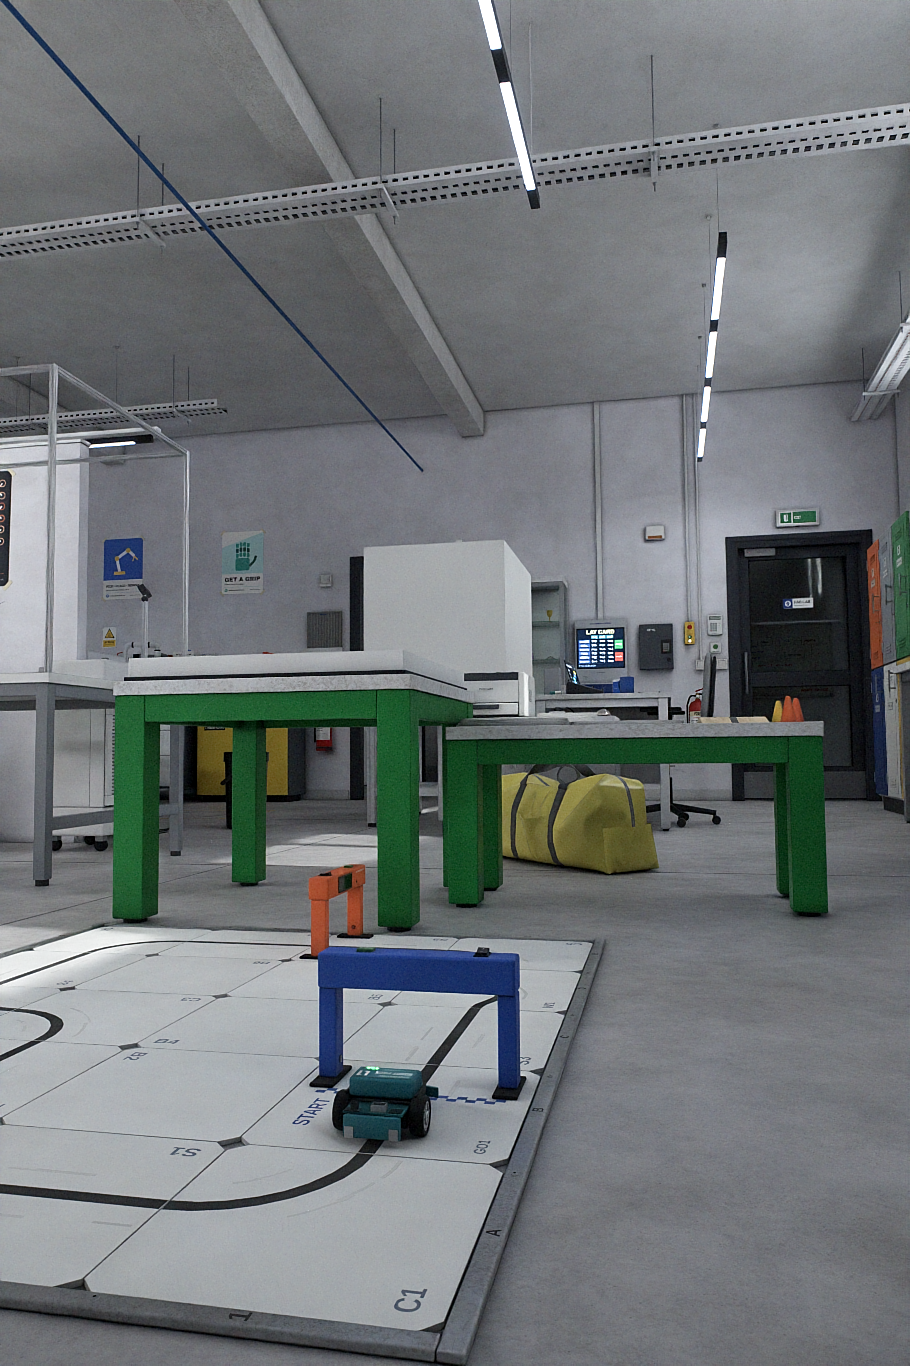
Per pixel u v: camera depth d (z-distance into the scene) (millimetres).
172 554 9499
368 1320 738
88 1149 1062
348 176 5157
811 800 2534
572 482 8706
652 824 5714
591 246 6014
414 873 2390
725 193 5453
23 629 4957
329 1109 1175
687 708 8267
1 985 1825
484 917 2561
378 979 1262
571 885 3155
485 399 8611
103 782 4378
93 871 3647
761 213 5660
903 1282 795
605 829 3438
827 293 6662
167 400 8568
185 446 9541
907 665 5389
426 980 1249
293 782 8758
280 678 2457
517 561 6161
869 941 2198
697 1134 1104
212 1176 991
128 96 4606
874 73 4494
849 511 8192
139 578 9557
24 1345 720
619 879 3292
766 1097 1220
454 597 5683
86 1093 1238
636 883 3189
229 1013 1613
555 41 4273
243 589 9316
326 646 9061
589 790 3566
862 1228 885
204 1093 1234
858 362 7858
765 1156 1043
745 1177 992
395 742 2387
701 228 5817
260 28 4044
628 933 2320
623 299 6724
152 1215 910
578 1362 694
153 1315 741
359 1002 1677
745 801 8145
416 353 7059
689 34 4238
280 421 9135
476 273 6340
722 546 8395
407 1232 872
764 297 6713
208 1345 718
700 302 6779
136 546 9585
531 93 4610
